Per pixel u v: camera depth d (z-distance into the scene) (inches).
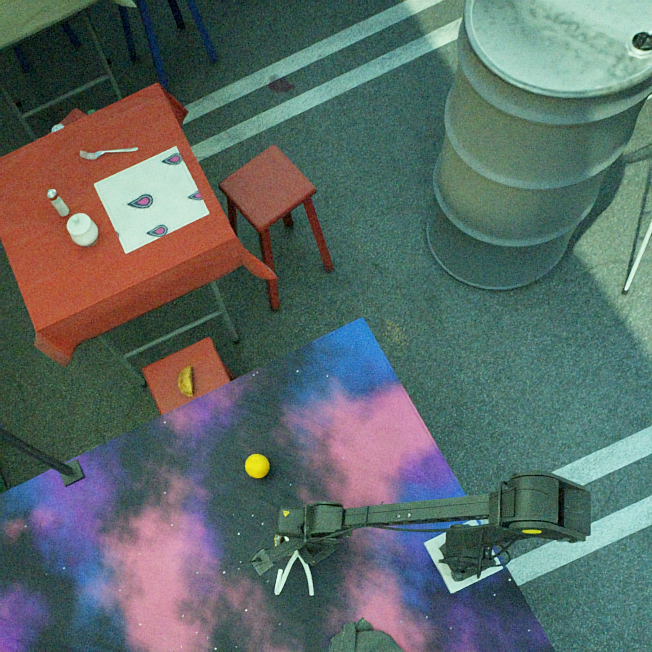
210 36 108.15
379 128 99.40
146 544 54.83
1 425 95.78
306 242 96.32
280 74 104.31
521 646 48.95
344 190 97.59
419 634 50.14
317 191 98.18
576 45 59.60
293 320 93.53
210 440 56.31
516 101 60.31
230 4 109.24
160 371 74.52
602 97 57.95
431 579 51.01
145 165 68.60
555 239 80.75
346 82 102.23
